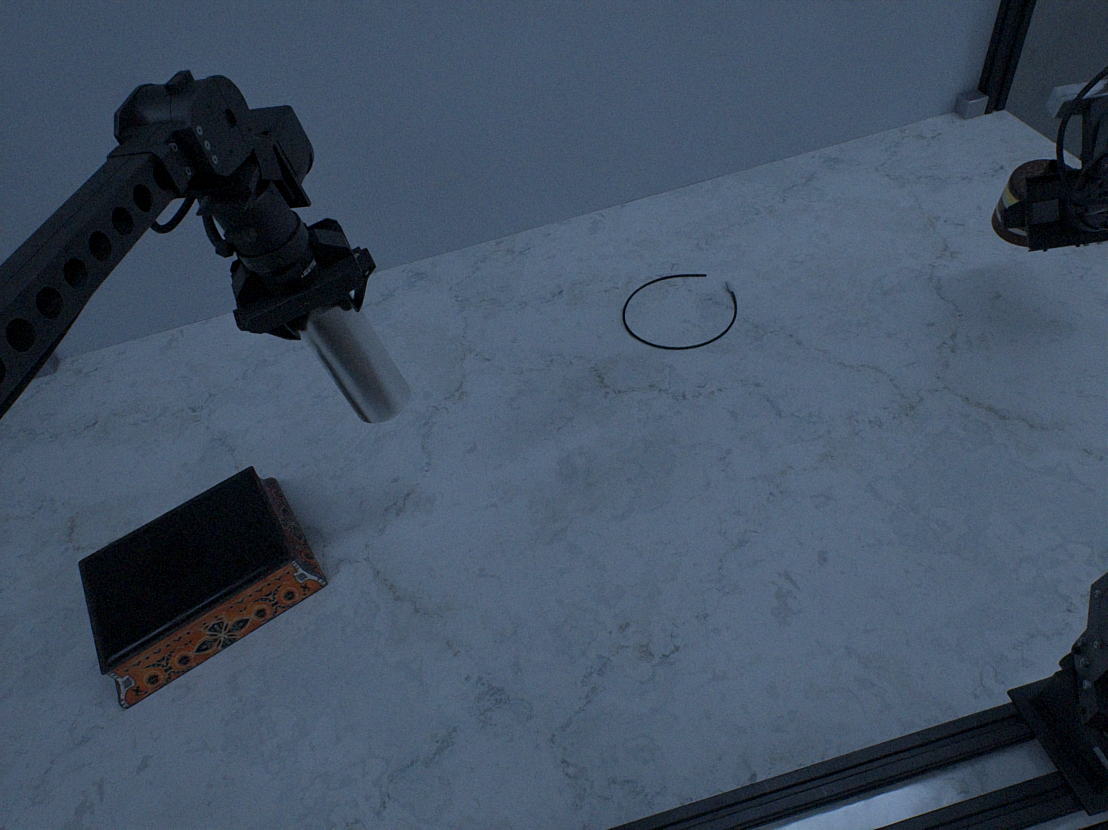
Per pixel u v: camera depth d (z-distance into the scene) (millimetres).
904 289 1125
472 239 1373
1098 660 592
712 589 852
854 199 1291
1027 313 1054
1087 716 597
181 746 828
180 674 883
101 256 468
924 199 1261
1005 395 967
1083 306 1046
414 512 992
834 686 760
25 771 837
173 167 505
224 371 1252
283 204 625
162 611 869
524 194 1332
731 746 738
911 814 676
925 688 745
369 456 1072
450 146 1237
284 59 1084
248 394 1203
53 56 1014
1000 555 825
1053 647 752
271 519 941
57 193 1142
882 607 807
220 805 778
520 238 1372
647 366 1103
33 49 1003
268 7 1033
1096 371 969
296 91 1119
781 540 879
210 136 529
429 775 765
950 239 1184
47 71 1024
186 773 807
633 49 1194
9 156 1089
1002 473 892
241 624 897
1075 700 623
